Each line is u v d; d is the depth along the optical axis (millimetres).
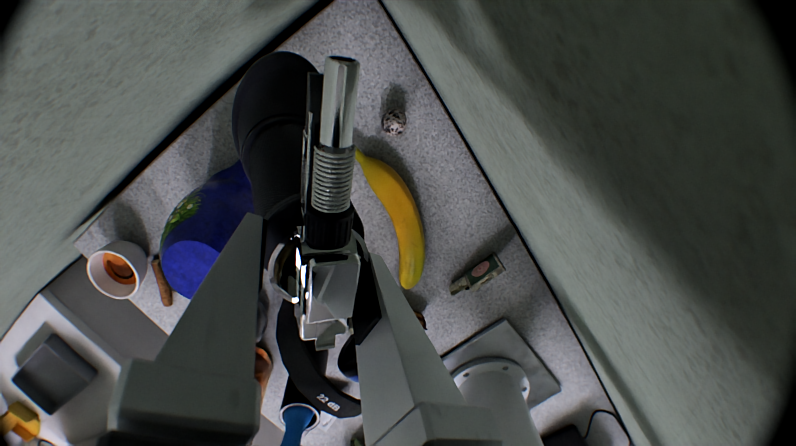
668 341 119
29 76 106
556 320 503
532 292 481
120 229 419
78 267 740
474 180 414
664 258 87
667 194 69
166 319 474
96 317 720
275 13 281
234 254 109
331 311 123
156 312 469
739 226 52
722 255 61
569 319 493
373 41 352
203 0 166
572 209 149
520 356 515
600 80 69
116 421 59
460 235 442
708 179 53
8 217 195
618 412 570
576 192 129
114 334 738
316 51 353
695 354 99
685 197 63
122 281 416
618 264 130
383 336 124
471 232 441
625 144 74
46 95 126
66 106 149
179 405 65
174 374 68
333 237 114
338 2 336
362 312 137
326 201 109
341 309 124
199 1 164
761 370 64
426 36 231
